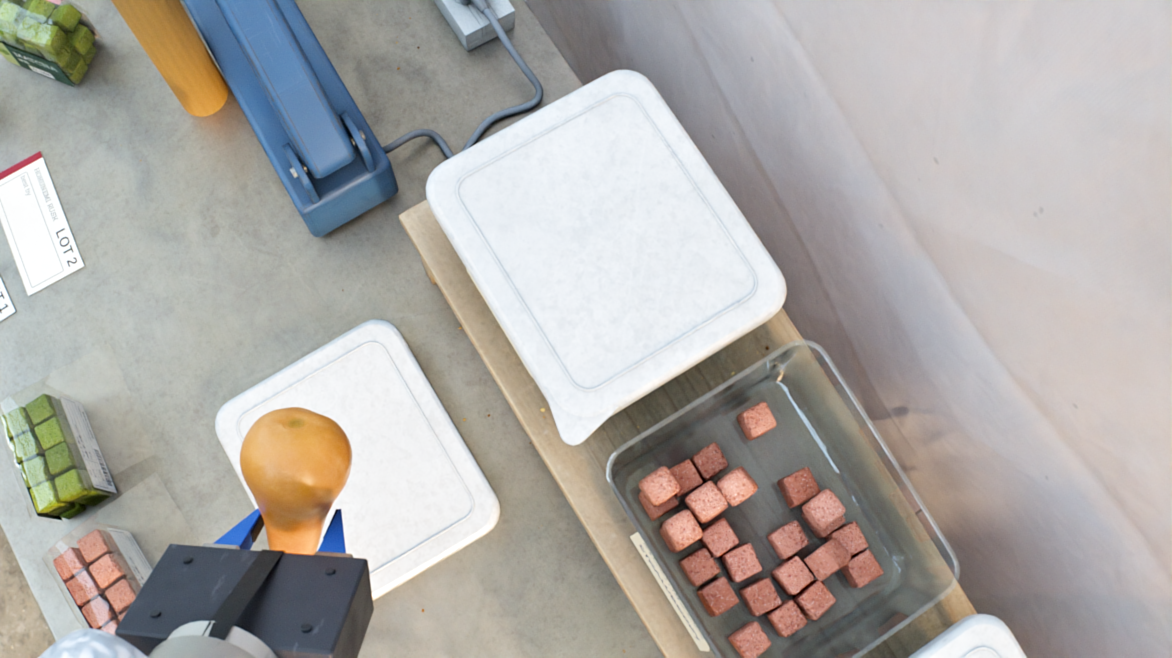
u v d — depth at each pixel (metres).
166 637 0.533
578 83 0.898
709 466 0.684
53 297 0.840
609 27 1.074
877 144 0.692
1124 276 0.498
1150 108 0.422
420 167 0.875
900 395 0.866
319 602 0.562
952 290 0.687
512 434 0.824
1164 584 0.643
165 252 0.852
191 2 0.832
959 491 0.880
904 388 0.850
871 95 0.671
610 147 0.668
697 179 0.665
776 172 0.886
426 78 0.895
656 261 0.651
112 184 0.865
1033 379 0.644
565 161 0.665
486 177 0.661
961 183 0.606
